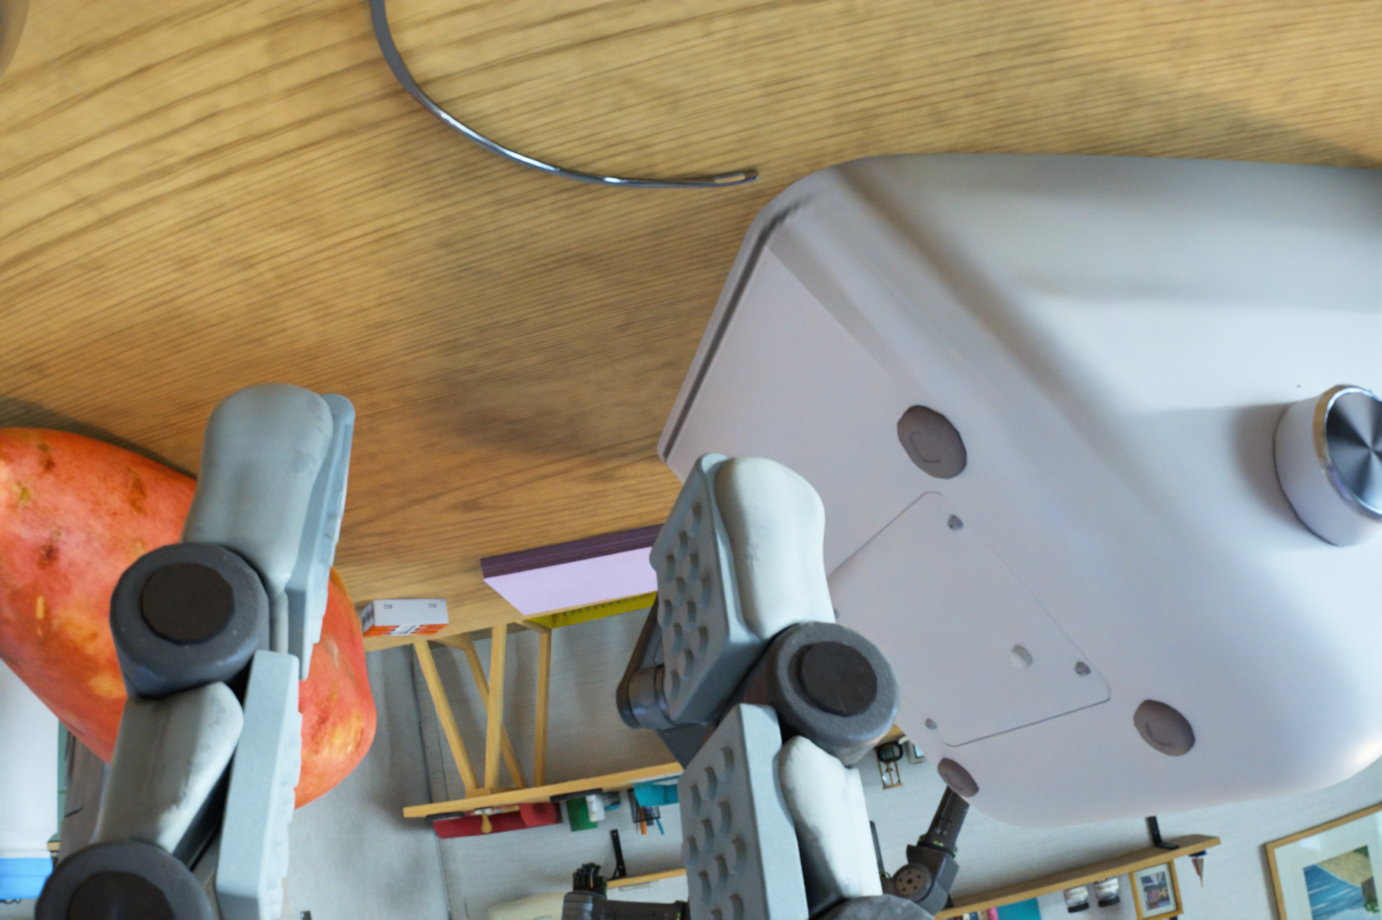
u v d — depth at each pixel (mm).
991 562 209
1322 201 212
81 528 201
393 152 164
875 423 214
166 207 163
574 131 169
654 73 159
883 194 190
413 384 245
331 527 94
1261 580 173
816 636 94
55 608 198
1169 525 177
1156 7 159
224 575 79
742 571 97
